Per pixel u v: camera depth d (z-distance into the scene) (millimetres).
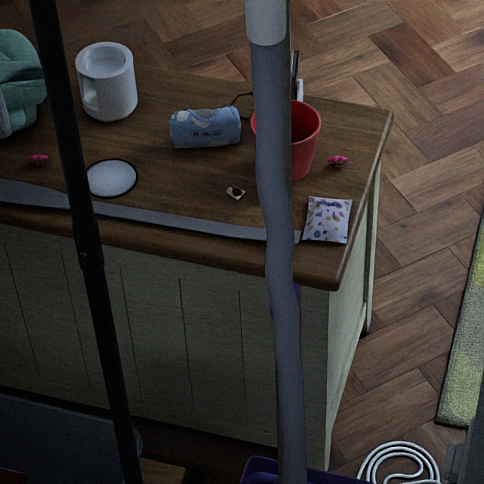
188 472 2217
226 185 1931
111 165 1954
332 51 3039
